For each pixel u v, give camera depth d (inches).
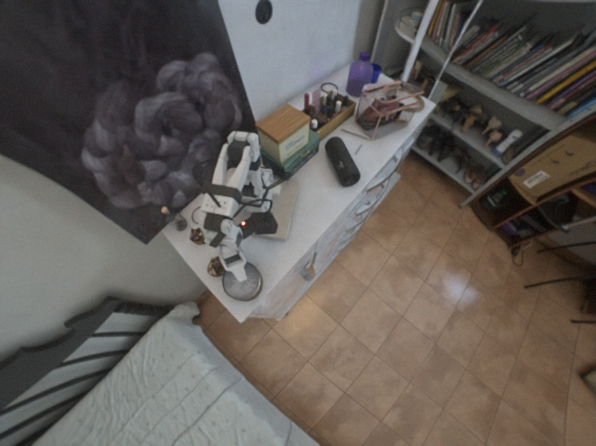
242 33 18.82
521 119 48.47
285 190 25.03
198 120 20.12
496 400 47.66
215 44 16.61
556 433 45.56
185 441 30.37
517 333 54.07
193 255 22.81
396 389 50.04
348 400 49.36
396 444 44.56
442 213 69.69
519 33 34.99
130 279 31.01
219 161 14.66
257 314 28.11
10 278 17.24
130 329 38.28
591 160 38.51
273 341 55.27
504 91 41.00
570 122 35.46
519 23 38.93
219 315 57.59
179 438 30.38
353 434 45.85
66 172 13.35
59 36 10.37
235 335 55.67
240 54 20.49
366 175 26.73
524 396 47.97
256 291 19.73
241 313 20.64
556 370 50.32
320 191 25.81
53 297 21.19
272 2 18.47
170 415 31.87
